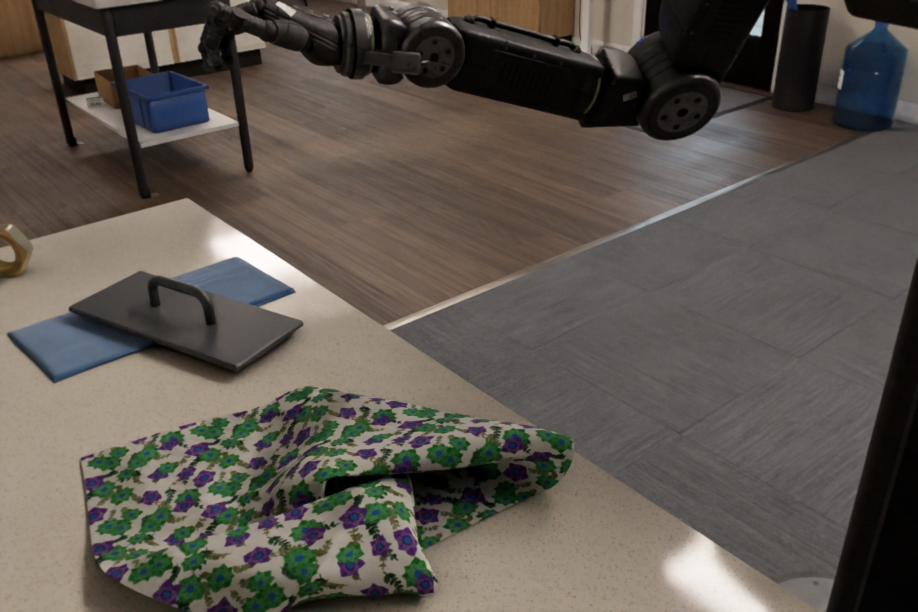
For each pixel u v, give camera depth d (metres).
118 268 0.770
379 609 0.422
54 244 0.820
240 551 0.422
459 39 0.829
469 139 3.980
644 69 0.937
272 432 0.545
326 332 0.661
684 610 0.417
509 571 0.442
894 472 0.974
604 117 0.945
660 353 2.314
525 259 2.844
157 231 0.841
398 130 4.128
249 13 0.768
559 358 2.304
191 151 3.924
